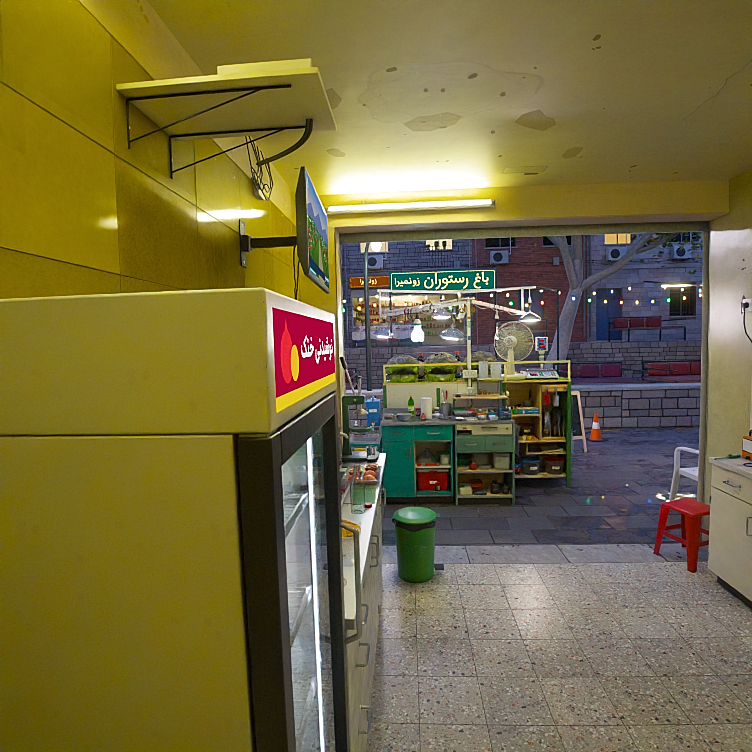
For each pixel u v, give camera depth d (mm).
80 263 1092
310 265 1888
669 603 2828
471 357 5061
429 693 2170
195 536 641
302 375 817
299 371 795
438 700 2124
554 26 1562
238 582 642
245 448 627
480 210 3287
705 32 1587
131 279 1302
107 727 673
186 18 1474
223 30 1542
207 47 1629
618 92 2002
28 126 933
